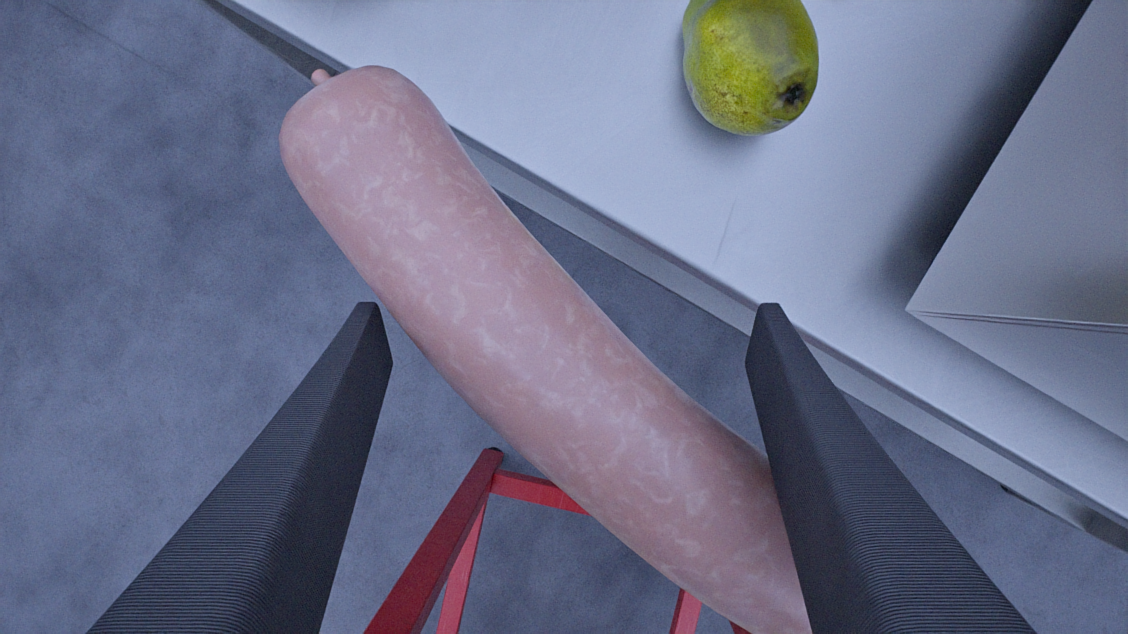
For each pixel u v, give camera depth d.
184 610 0.066
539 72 0.351
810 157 0.350
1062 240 0.229
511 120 0.352
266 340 1.097
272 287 1.092
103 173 1.088
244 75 1.070
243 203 1.086
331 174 0.098
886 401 0.874
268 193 1.084
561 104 0.351
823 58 0.347
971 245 0.286
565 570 1.105
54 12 1.077
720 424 0.109
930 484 1.079
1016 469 0.875
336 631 1.119
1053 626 1.092
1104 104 0.250
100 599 1.125
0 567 1.126
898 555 0.072
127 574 1.122
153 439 1.109
